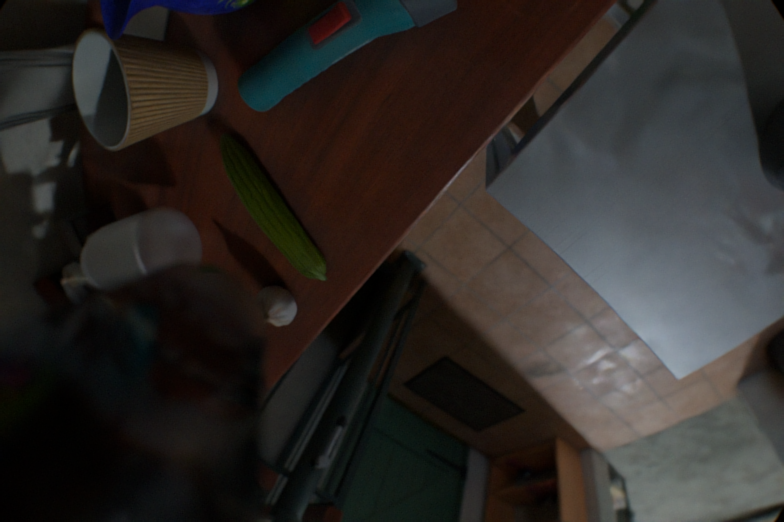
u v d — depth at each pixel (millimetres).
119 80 223
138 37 183
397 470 1501
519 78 196
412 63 213
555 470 1634
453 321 1351
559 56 179
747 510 1480
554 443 1533
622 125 197
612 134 203
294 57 199
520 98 203
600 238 247
